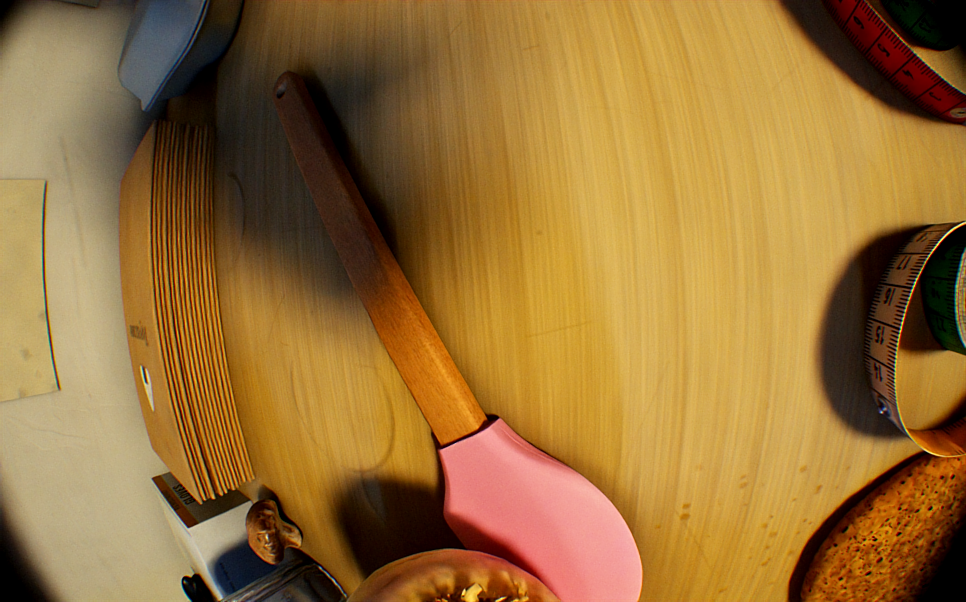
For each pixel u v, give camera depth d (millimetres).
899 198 55
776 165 74
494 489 109
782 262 76
